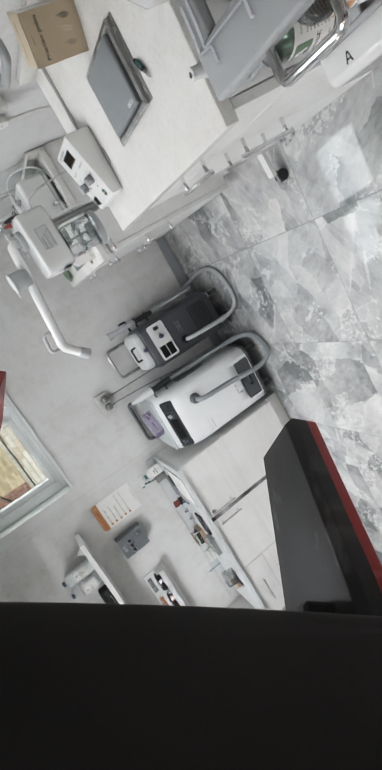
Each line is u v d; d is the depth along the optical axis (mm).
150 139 1060
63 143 1287
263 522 3313
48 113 1698
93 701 62
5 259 3021
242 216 2493
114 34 948
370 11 590
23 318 3079
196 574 3664
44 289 3118
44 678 62
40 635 65
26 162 1984
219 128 849
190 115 897
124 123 1076
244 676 69
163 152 1046
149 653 67
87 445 3282
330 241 2071
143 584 3500
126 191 1316
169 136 992
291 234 2254
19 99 1492
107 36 957
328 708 70
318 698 70
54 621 66
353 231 1936
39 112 1652
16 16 972
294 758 64
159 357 3005
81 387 3244
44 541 3209
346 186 1840
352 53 648
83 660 64
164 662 67
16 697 60
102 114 1179
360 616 82
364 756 67
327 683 72
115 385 3334
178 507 3558
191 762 61
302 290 2430
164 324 3017
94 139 1285
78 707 61
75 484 3266
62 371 3189
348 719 70
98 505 3334
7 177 2094
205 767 61
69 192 1996
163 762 60
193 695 65
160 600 3551
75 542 3289
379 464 2790
